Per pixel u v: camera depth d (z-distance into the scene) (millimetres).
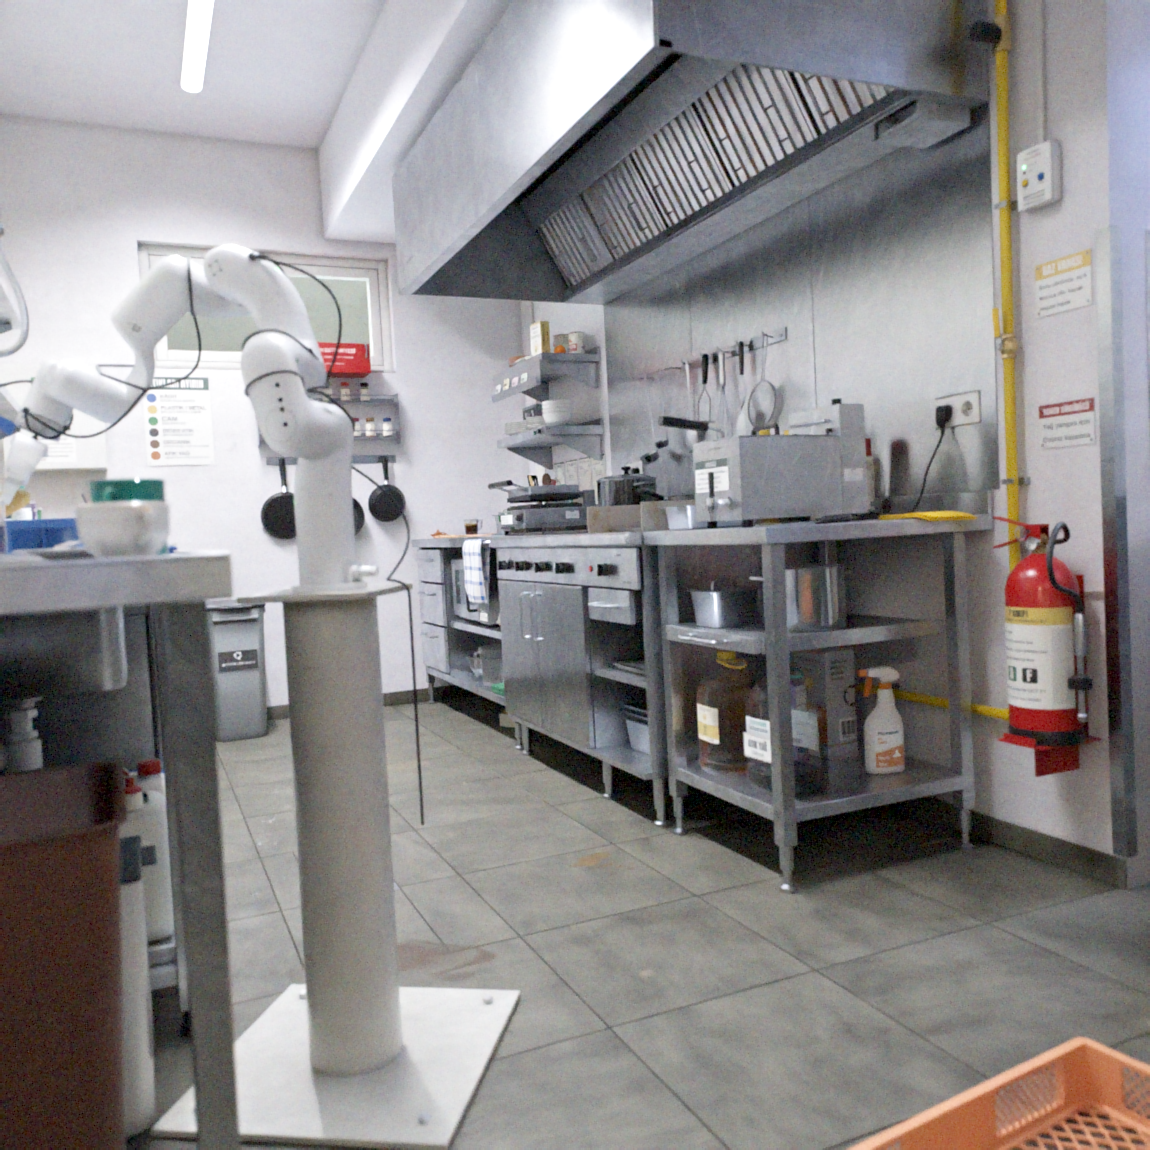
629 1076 1609
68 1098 1063
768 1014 1785
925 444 2751
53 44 3879
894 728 2603
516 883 2502
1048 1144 1390
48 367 1742
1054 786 2442
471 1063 1647
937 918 2165
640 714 3093
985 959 1961
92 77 4156
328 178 4827
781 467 2426
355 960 1624
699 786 2677
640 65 2187
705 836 2796
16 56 3961
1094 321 2261
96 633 2000
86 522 994
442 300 5296
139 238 4695
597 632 3200
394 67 3609
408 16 3403
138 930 1526
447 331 5310
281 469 4925
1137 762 2286
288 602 1616
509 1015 1811
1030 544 2308
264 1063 1684
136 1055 1521
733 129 3073
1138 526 2273
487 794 3359
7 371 4355
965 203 2573
